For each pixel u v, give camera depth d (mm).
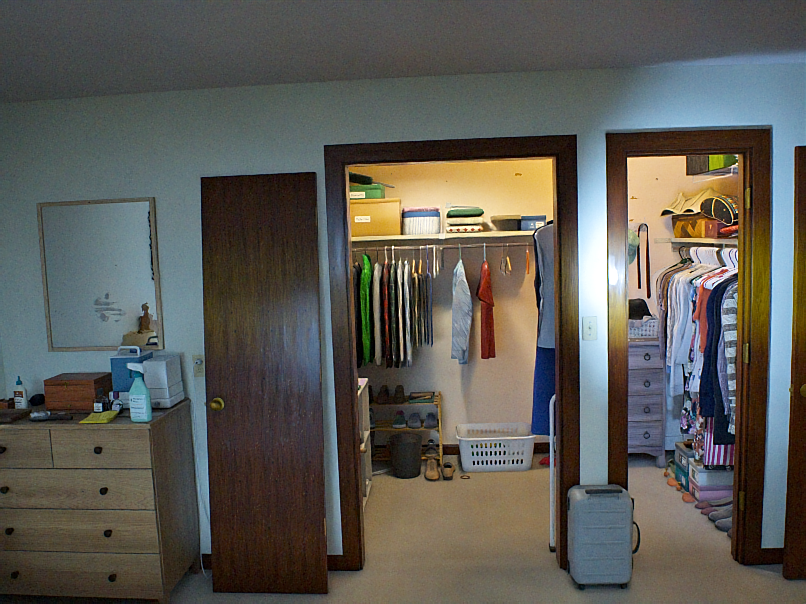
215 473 3270
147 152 3326
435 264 5142
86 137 3339
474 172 5055
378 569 3466
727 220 3987
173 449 3194
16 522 3030
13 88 3055
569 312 3254
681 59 2999
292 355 3248
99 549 3015
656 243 5012
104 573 3025
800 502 3100
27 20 2156
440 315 5178
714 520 3816
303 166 3283
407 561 3543
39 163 3368
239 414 3263
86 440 2966
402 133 3236
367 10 2238
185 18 2234
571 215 3208
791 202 3147
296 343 3247
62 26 2239
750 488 3280
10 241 3419
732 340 3449
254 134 3283
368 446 4631
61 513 3010
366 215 4823
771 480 3284
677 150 3159
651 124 3156
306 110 3255
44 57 2591
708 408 3702
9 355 3481
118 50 2559
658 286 4710
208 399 3275
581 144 3186
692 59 3001
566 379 3287
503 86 3183
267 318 3257
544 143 3183
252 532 3255
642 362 4710
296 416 3244
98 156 3344
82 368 3460
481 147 3204
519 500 4308
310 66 2943
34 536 3031
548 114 3183
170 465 3153
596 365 3285
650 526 3835
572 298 3246
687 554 3475
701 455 4069
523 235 5075
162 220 3355
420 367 5228
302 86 3245
